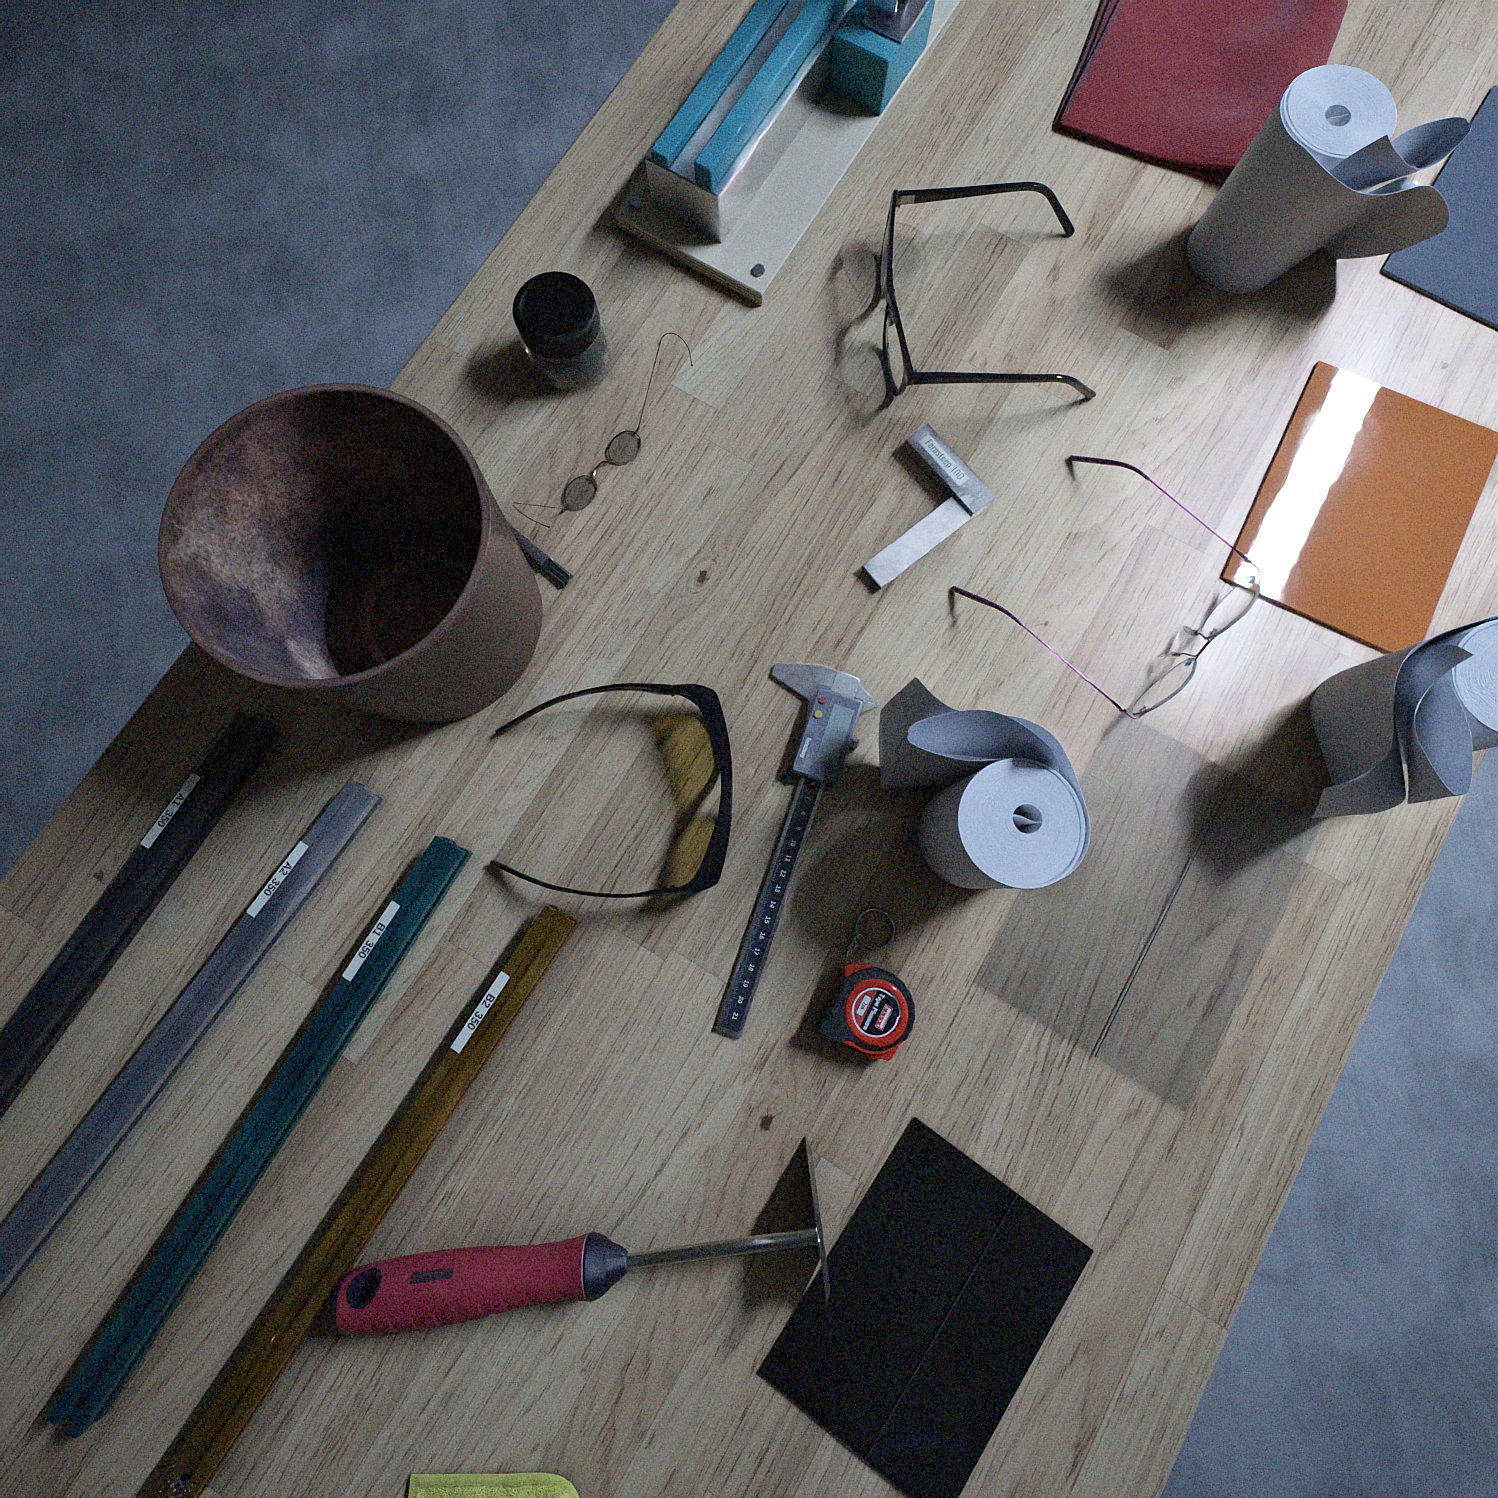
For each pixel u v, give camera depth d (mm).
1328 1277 1238
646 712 508
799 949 480
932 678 511
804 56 538
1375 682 455
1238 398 548
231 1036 472
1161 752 501
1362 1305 1231
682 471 540
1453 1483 1188
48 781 1392
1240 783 498
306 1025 473
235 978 460
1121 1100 463
